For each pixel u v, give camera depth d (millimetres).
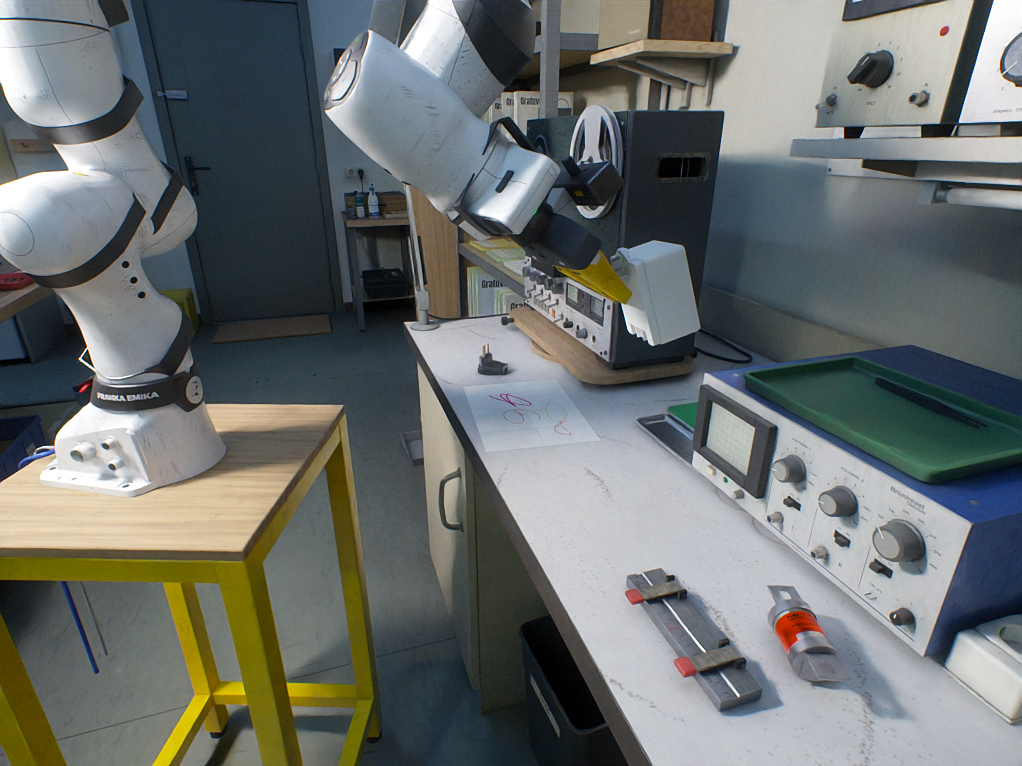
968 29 533
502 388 1075
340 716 1348
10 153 3544
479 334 1375
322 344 3791
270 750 779
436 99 467
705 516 709
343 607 1658
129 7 3460
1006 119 504
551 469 811
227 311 4237
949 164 580
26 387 3155
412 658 1494
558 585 600
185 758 1263
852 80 610
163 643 1548
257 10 3646
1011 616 505
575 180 533
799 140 697
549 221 546
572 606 573
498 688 1331
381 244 4387
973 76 524
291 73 3819
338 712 1357
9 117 3482
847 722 461
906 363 763
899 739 449
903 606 512
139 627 1600
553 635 1216
